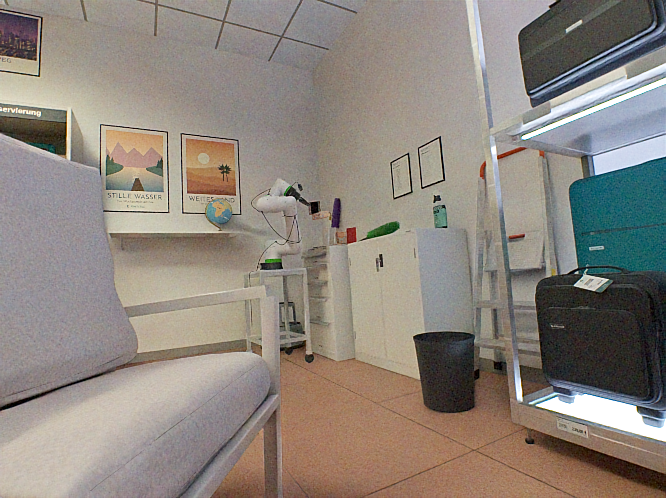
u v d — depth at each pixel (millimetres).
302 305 3907
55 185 883
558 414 1078
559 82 1130
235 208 3671
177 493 495
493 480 1020
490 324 2117
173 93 3504
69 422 477
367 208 3280
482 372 2125
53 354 727
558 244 1751
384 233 2452
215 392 664
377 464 1162
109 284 986
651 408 934
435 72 2475
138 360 3108
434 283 2083
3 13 2898
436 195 2294
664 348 908
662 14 876
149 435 468
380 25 3038
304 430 1472
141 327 3158
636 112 1139
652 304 924
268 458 966
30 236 783
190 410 569
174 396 583
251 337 2830
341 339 2720
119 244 3147
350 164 3536
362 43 3296
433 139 2499
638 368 927
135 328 3135
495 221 1264
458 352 1549
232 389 720
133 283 3167
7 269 705
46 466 368
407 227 2783
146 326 3178
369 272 2499
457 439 1296
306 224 4035
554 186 1763
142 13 3172
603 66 1042
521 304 1776
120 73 3294
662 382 910
